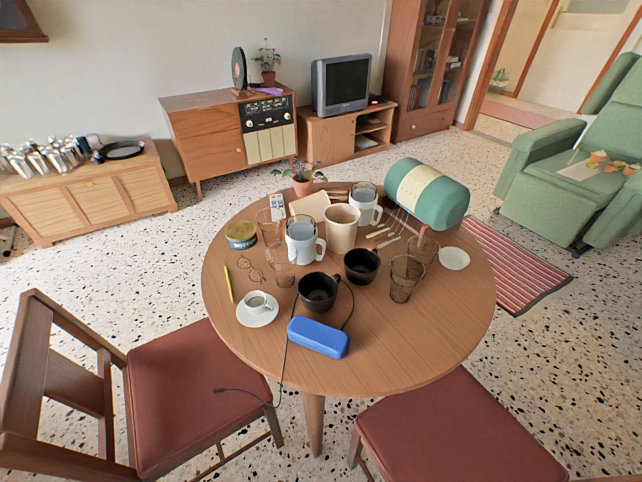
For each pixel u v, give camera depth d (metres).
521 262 2.030
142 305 1.792
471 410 0.906
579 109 4.128
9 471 1.212
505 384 1.432
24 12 1.743
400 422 0.881
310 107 2.960
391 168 1.082
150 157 2.154
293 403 1.373
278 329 0.801
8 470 1.215
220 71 2.477
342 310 0.846
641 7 3.453
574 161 2.113
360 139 3.368
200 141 2.319
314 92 2.689
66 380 0.742
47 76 2.013
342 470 1.186
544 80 4.373
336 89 2.601
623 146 2.085
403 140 3.551
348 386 0.688
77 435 1.291
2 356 1.566
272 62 2.638
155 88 2.324
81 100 2.155
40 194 1.971
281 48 2.611
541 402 1.373
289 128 2.640
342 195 1.283
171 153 2.649
